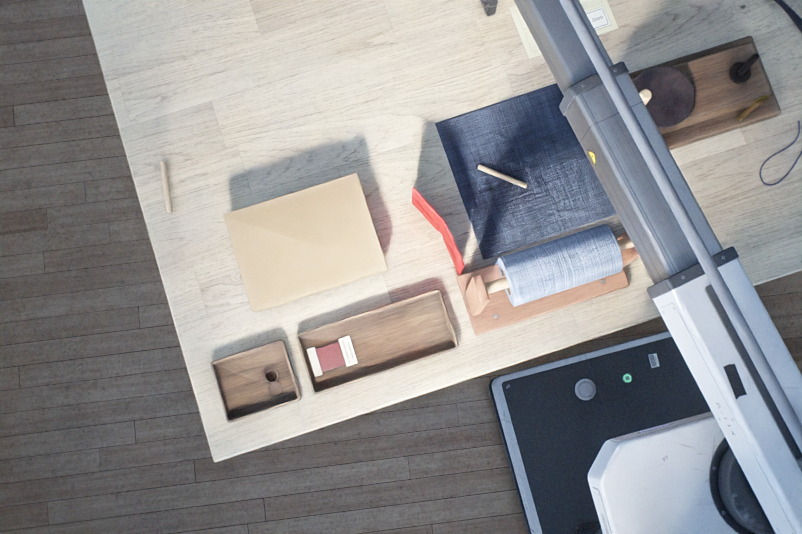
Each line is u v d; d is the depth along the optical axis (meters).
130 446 2.255
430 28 1.510
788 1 1.520
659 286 1.113
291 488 2.242
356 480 2.245
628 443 1.209
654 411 2.023
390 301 1.444
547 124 1.486
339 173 1.474
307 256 1.403
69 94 2.385
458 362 1.431
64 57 2.400
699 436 1.211
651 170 1.079
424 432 2.263
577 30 1.102
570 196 1.469
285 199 1.415
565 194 1.470
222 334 1.436
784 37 1.510
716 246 1.097
